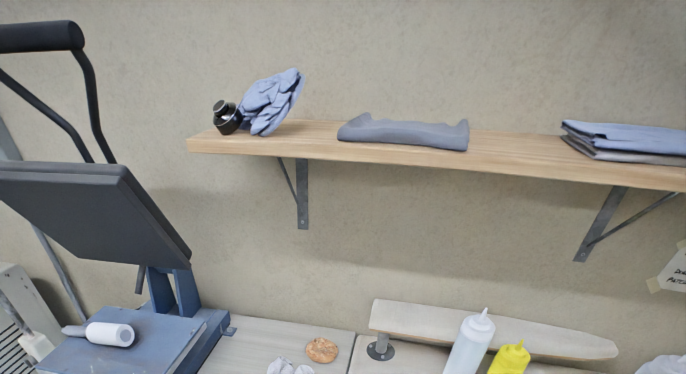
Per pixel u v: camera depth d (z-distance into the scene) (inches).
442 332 32.11
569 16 19.68
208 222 35.75
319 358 36.31
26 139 33.55
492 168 18.85
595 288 30.92
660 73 20.36
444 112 24.63
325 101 25.89
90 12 24.97
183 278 36.60
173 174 32.85
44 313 47.54
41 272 47.18
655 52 19.79
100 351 31.06
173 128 29.80
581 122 21.30
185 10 23.73
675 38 19.18
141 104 28.93
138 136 30.96
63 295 49.59
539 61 21.43
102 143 24.18
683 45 19.28
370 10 21.65
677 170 17.52
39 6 25.34
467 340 27.98
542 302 33.20
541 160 18.14
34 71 28.81
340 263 35.63
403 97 24.58
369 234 32.70
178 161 31.83
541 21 20.13
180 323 34.06
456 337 31.97
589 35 20.03
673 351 33.26
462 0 20.34
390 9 21.40
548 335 31.56
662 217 25.71
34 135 33.06
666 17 18.70
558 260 30.04
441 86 23.60
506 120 24.05
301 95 25.96
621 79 21.02
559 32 20.27
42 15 25.73
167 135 30.34
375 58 23.36
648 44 19.64
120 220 24.24
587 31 19.93
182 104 28.25
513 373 28.93
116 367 29.55
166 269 36.21
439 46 22.12
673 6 18.35
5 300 35.21
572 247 28.97
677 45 19.35
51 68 28.36
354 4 21.62
